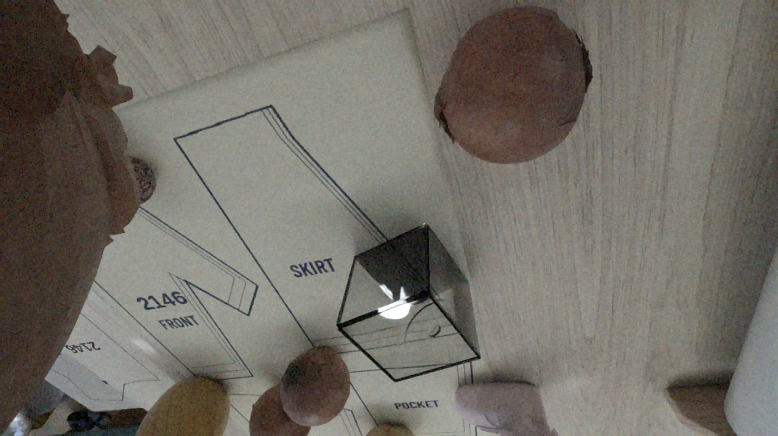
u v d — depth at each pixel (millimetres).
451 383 396
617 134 216
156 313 367
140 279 337
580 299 302
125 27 205
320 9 191
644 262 272
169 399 390
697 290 284
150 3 197
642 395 377
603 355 343
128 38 209
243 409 479
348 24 194
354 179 251
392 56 202
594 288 293
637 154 223
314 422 320
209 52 209
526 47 136
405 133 228
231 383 440
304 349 382
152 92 227
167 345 401
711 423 328
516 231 266
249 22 198
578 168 232
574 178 236
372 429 455
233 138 241
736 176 225
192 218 286
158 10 198
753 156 217
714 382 353
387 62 204
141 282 340
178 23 201
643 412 396
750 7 174
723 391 345
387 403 435
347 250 292
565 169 233
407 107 218
